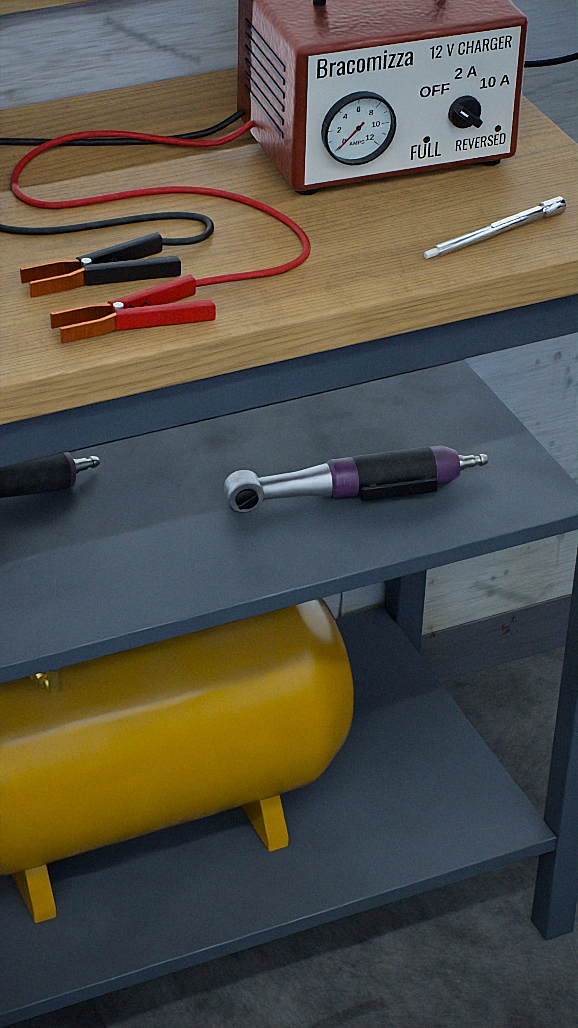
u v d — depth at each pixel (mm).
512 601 2916
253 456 2288
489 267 2005
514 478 2270
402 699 2670
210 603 2105
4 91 2210
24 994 2306
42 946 2357
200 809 2365
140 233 2035
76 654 2057
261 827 2473
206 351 1907
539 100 2485
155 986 2527
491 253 2024
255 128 2145
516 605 2923
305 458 2288
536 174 2139
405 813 2522
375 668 2712
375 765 2581
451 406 2366
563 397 2751
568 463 2818
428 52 2041
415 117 2076
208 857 2462
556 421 2769
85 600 2104
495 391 2699
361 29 2028
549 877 2544
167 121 2202
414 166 2106
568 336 2699
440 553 2178
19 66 2202
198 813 2375
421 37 2031
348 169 2083
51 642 2056
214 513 2213
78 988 2314
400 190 2108
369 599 2807
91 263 1963
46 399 1867
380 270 1996
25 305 1937
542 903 2577
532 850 2495
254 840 2484
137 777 2292
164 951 2356
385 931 2600
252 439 2311
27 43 2192
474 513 2223
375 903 2433
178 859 2459
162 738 2293
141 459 2279
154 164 2135
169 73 2275
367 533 2194
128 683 2289
